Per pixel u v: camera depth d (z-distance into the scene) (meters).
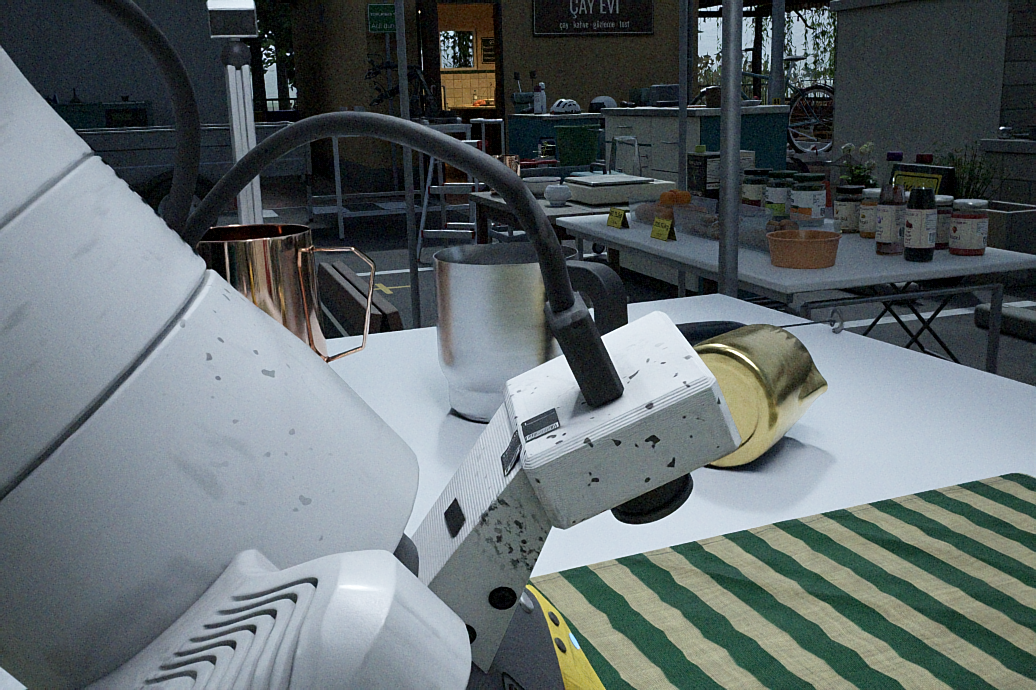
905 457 0.669
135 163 7.797
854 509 0.588
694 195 2.965
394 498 0.177
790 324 1.052
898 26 7.277
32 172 0.150
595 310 0.714
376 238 8.088
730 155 1.613
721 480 0.640
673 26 12.097
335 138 7.827
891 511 0.584
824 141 11.676
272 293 0.779
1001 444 0.688
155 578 0.151
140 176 7.821
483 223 3.835
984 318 4.525
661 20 12.032
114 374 0.150
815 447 0.693
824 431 0.724
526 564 0.185
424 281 6.137
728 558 0.532
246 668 0.123
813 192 2.598
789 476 0.643
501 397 0.752
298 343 0.183
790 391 0.646
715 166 2.898
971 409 0.762
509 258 0.831
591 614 0.479
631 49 11.988
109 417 0.148
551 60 11.704
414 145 0.177
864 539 0.549
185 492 0.152
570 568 0.528
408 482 0.183
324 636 0.119
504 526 0.182
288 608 0.129
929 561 0.521
